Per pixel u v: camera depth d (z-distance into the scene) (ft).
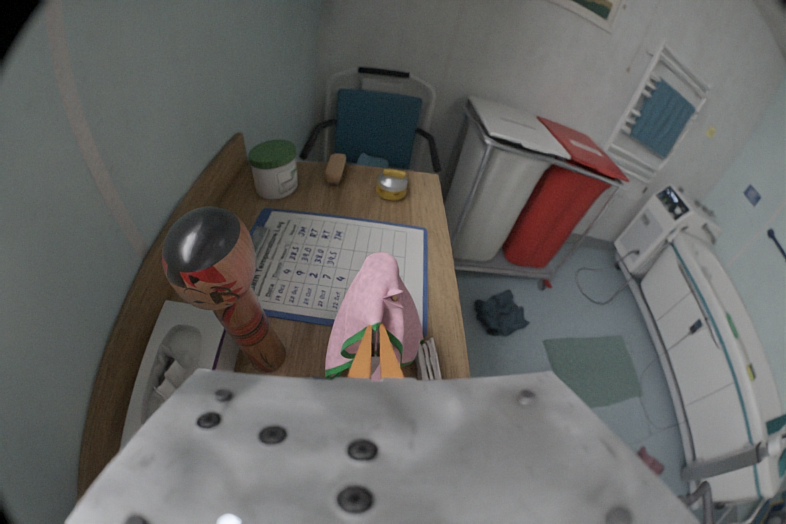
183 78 0.951
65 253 0.503
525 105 4.117
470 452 0.206
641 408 4.439
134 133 0.753
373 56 3.448
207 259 0.519
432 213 1.902
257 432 0.204
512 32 3.077
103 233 0.703
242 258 0.599
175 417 0.192
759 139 2.987
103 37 0.339
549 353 4.842
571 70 3.464
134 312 0.878
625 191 5.471
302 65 2.852
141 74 0.647
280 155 1.538
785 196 2.570
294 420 0.228
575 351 4.982
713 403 3.211
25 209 0.286
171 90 0.898
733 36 1.610
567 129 4.019
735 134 3.440
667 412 4.440
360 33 3.120
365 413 0.250
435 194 2.040
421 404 0.270
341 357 0.798
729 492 2.107
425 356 1.242
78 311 0.582
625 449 0.185
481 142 3.402
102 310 0.723
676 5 1.810
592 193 3.813
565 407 0.259
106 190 0.675
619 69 3.243
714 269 4.713
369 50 3.361
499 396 0.285
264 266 1.397
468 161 4.079
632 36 2.659
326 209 1.746
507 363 4.624
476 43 3.283
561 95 3.878
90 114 0.464
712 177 4.682
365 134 4.120
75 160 0.467
